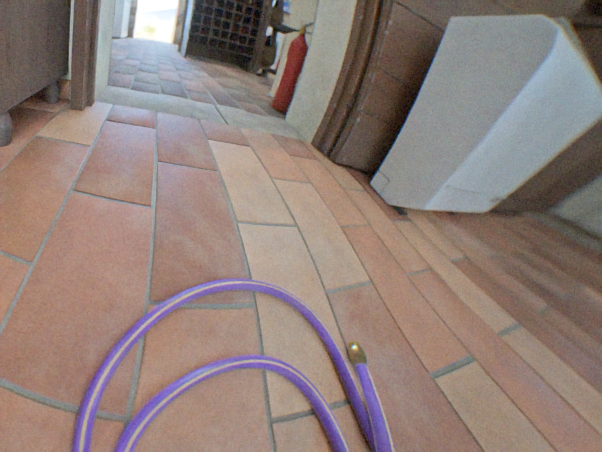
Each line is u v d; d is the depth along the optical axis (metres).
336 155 0.484
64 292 0.207
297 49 0.769
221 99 0.965
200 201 0.362
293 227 0.292
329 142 0.522
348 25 0.397
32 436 0.059
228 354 0.132
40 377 0.114
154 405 0.088
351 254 0.204
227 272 0.233
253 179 0.424
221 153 0.517
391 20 0.231
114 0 0.752
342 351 0.082
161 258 0.259
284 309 0.165
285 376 0.085
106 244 0.276
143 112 0.710
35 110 0.654
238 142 0.579
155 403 0.090
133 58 1.761
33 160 0.432
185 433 0.064
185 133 0.602
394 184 0.275
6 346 0.136
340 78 0.467
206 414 0.077
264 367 0.101
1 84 0.370
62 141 0.514
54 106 0.694
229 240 0.283
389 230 0.215
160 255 0.264
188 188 0.393
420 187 0.187
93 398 0.095
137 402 0.097
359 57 0.376
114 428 0.073
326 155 0.539
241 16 1.906
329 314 0.132
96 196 0.364
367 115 0.377
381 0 0.250
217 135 0.608
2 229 0.275
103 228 0.300
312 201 0.349
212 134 0.611
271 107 0.978
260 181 0.418
